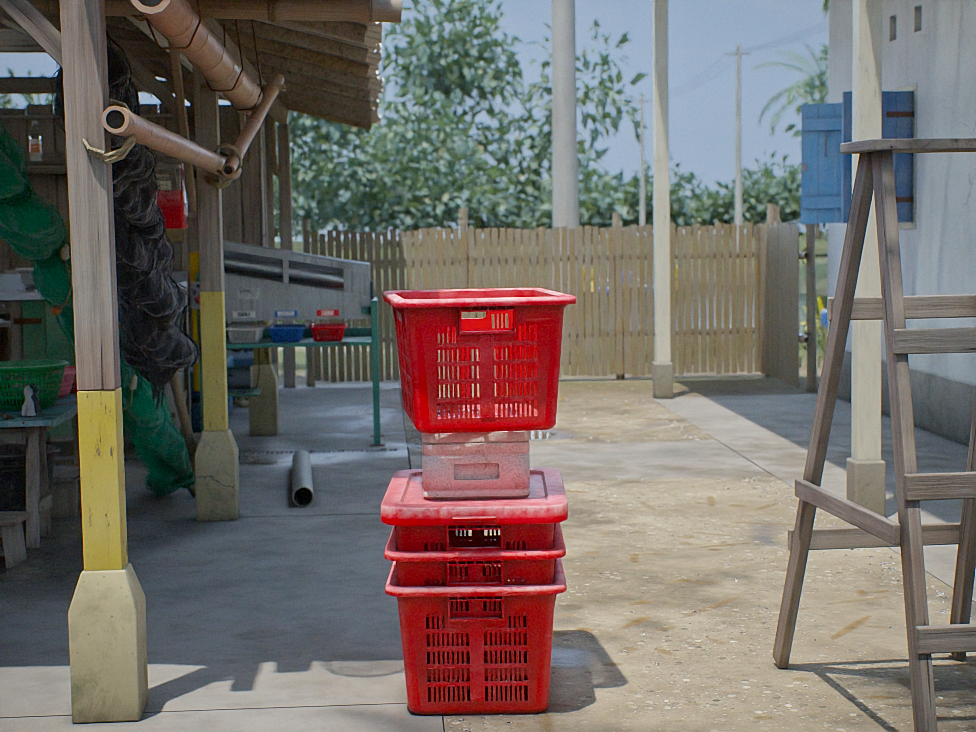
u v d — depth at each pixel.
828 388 4.098
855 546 4.355
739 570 5.674
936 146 3.770
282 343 8.963
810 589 5.368
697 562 5.818
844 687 4.243
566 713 4.053
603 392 11.694
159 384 6.130
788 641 4.388
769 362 12.281
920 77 9.313
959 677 4.322
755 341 12.582
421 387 3.979
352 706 4.142
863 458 6.510
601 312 12.493
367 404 11.162
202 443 6.781
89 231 3.981
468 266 12.486
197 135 6.703
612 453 8.596
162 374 6.225
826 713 4.023
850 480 6.555
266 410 9.541
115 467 4.029
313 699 4.210
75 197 3.973
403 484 4.293
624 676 4.374
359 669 4.486
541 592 3.956
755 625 4.902
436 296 4.488
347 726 3.978
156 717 4.081
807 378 11.444
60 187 12.161
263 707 4.148
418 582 4.002
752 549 6.033
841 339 4.047
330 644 4.760
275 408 9.543
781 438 9.080
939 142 3.770
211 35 4.775
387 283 12.382
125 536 4.106
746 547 6.071
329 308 9.062
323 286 9.306
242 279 9.021
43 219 5.658
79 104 3.956
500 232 12.400
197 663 4.579
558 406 10.847
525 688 4.263
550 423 4.029
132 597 4.032
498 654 4.022
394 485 4.279
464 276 12.412
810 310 11.381
